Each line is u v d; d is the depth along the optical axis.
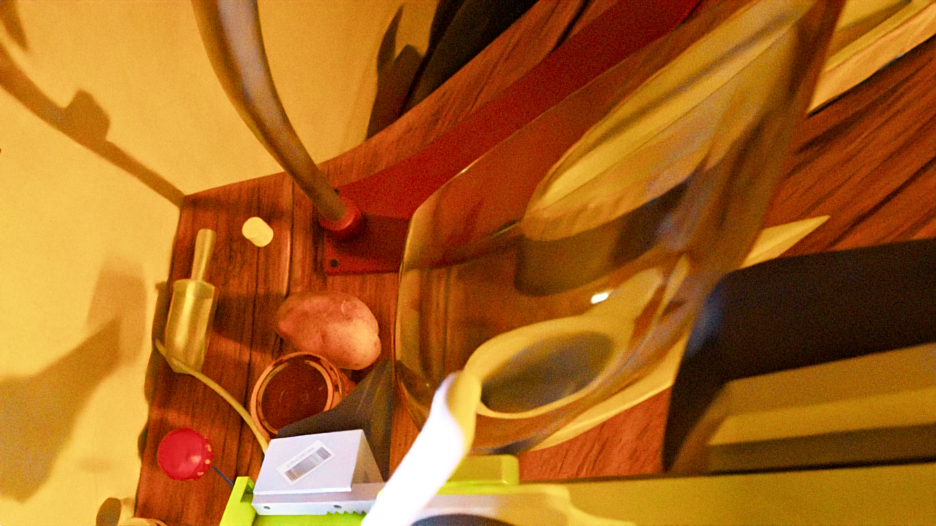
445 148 0.459
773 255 0.326
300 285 0.578
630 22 0.419
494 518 0.126
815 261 0.151
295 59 0.900
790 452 0.123
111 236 0.646
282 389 0.440
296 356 0.432
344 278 0.537
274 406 0.444
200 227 0.693
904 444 0.121
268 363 0.604
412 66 1.275
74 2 0.552
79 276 0.620
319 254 0.560
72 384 0.637
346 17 0.992
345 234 0.505
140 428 0.735
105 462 0.696
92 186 0.610
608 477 0.134
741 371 0.129
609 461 0.370
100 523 0.706
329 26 0.957
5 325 0.559
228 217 0.658
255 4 0.327
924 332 0.125
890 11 0.304
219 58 0.333
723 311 0.147
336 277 0.544
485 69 0.468
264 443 0.592
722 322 0.144
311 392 0.421
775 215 0.371
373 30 1.083
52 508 0.642
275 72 0.862
